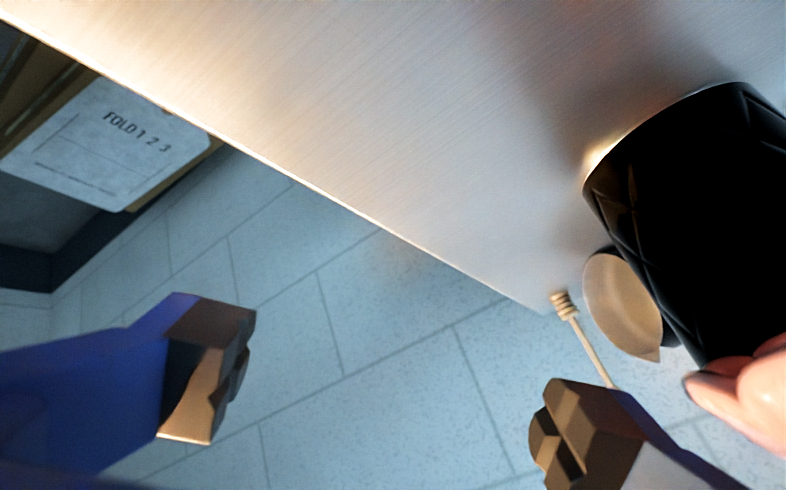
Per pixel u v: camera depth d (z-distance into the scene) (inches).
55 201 47.51
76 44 3.65
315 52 4.44
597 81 6.36
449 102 5.73
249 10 3.87
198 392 2.48
